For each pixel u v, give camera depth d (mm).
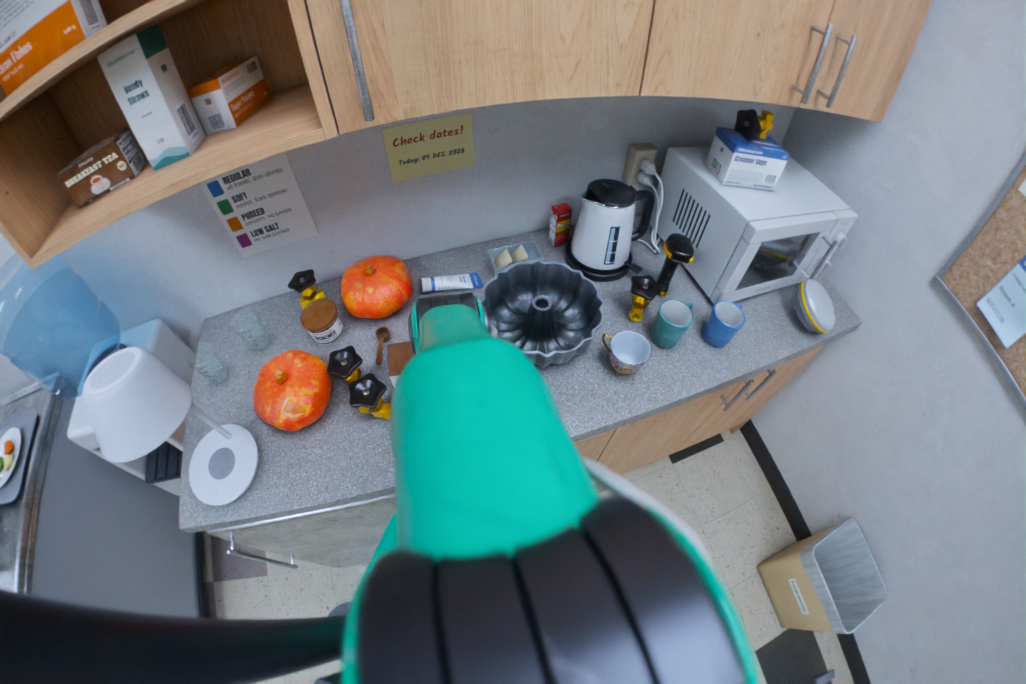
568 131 873
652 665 53
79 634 78
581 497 98
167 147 416
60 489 673
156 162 425
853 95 562
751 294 923
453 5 355
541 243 1070
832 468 1142
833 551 1087
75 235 371
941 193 568
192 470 680
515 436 112
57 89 343
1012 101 289
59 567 566
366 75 397
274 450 733
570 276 877
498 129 824
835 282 1011
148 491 1078
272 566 1356
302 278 881
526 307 927
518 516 90
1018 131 305
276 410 690
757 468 1558
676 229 980
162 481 907
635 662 53
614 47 442
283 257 914
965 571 554
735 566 1320
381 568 82
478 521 90
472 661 56
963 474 608
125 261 718
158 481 900
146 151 404
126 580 803
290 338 901
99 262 680
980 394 557
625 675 52
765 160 728
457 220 1005
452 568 78
